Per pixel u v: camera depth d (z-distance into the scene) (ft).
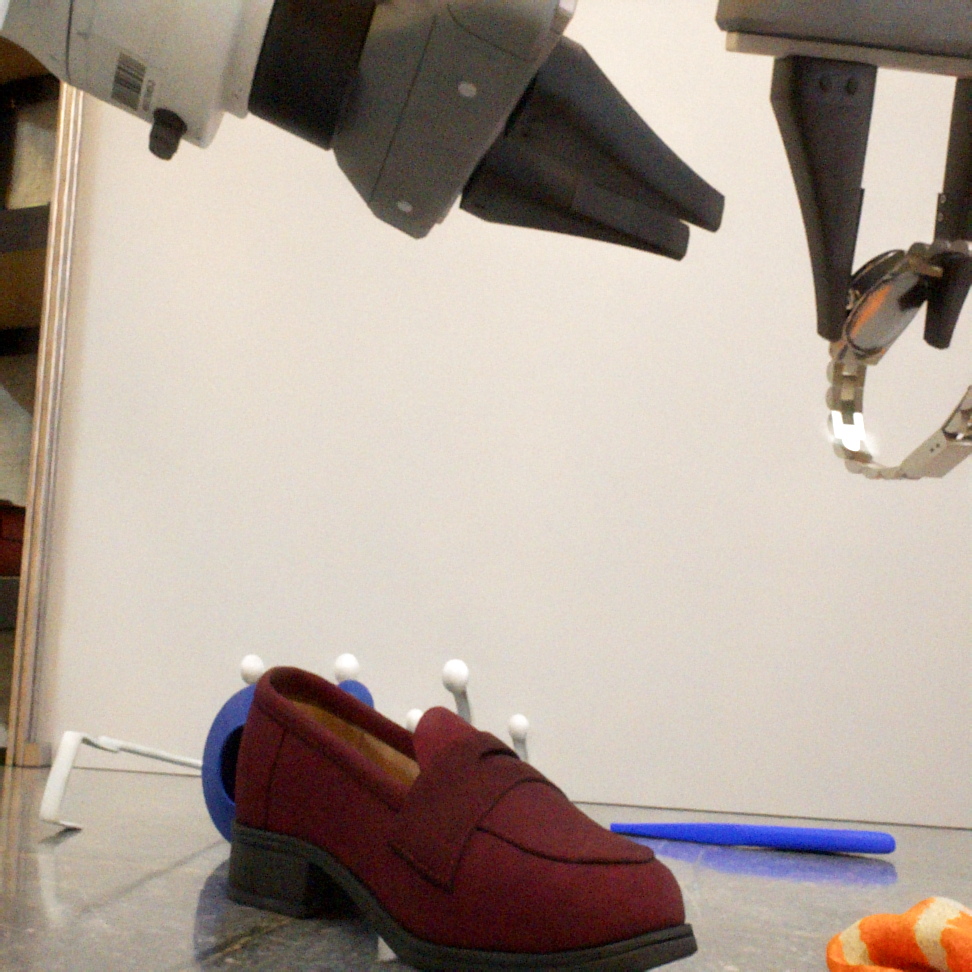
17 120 6.956
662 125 3.257
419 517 3.292
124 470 3.650
